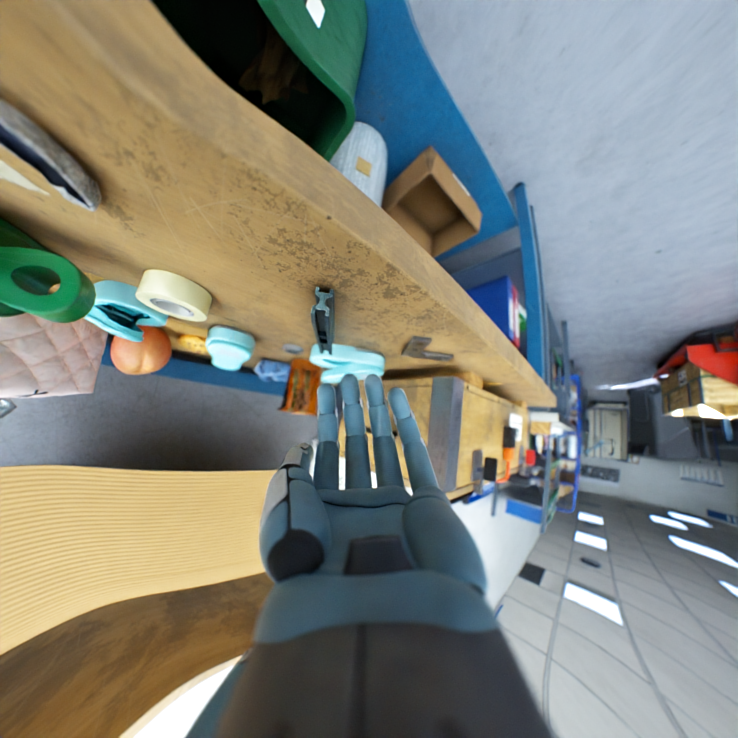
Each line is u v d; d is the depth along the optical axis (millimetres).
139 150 56
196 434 514
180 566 298
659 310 1156
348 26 250
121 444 409
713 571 2755
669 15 357
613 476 6606
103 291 148
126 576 247
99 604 231
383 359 280
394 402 130
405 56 340
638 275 946
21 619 193
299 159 75
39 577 197
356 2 268
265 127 66
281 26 171
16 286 81
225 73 357
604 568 2696
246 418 597
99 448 379
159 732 391
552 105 456
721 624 1975
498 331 217
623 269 941
